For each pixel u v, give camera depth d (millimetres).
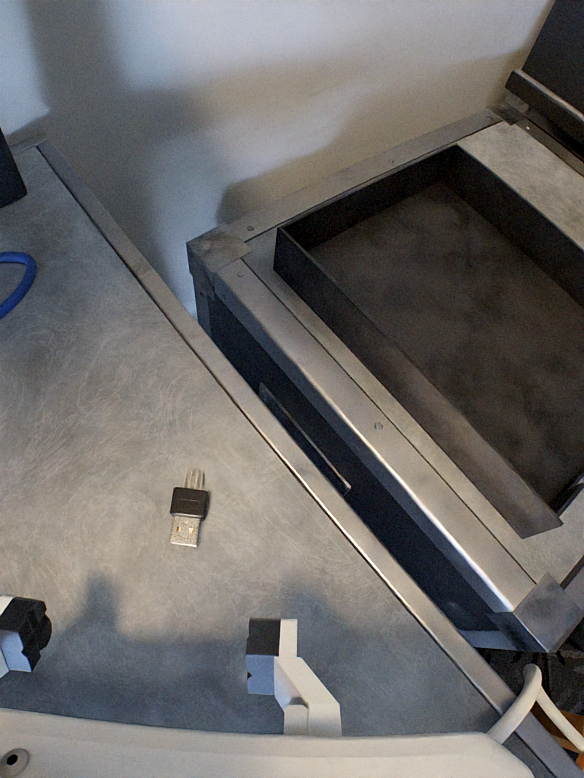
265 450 235
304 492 228
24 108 309
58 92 317
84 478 218
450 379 450
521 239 525
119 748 91
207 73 391
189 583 205
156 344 252
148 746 92
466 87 676
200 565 209
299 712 110
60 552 203
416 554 470
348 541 221
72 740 91
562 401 456
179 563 208
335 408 428
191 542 207
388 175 480
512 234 531
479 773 88
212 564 210
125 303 260
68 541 205
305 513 224
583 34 577
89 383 238
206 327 596
